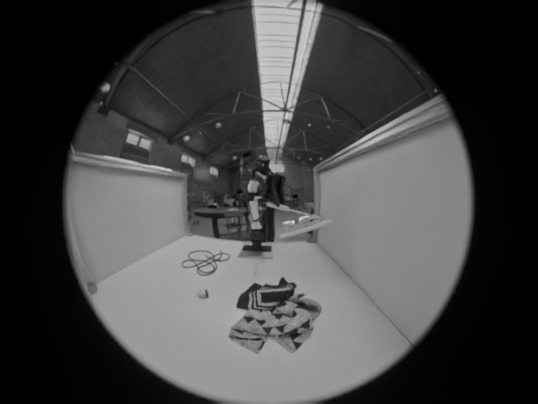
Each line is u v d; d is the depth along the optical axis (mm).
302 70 1936
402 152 81
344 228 424
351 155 315
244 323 135
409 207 83
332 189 556
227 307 201
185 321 80
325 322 118
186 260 407
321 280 331
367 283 171
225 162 10853
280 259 561
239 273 417
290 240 2875
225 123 5223
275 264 511
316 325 118
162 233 463
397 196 127
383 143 139
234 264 490
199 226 3786
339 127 4525
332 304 181
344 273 325
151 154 2237
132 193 212
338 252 440
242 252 615
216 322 125
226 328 113
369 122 2416
